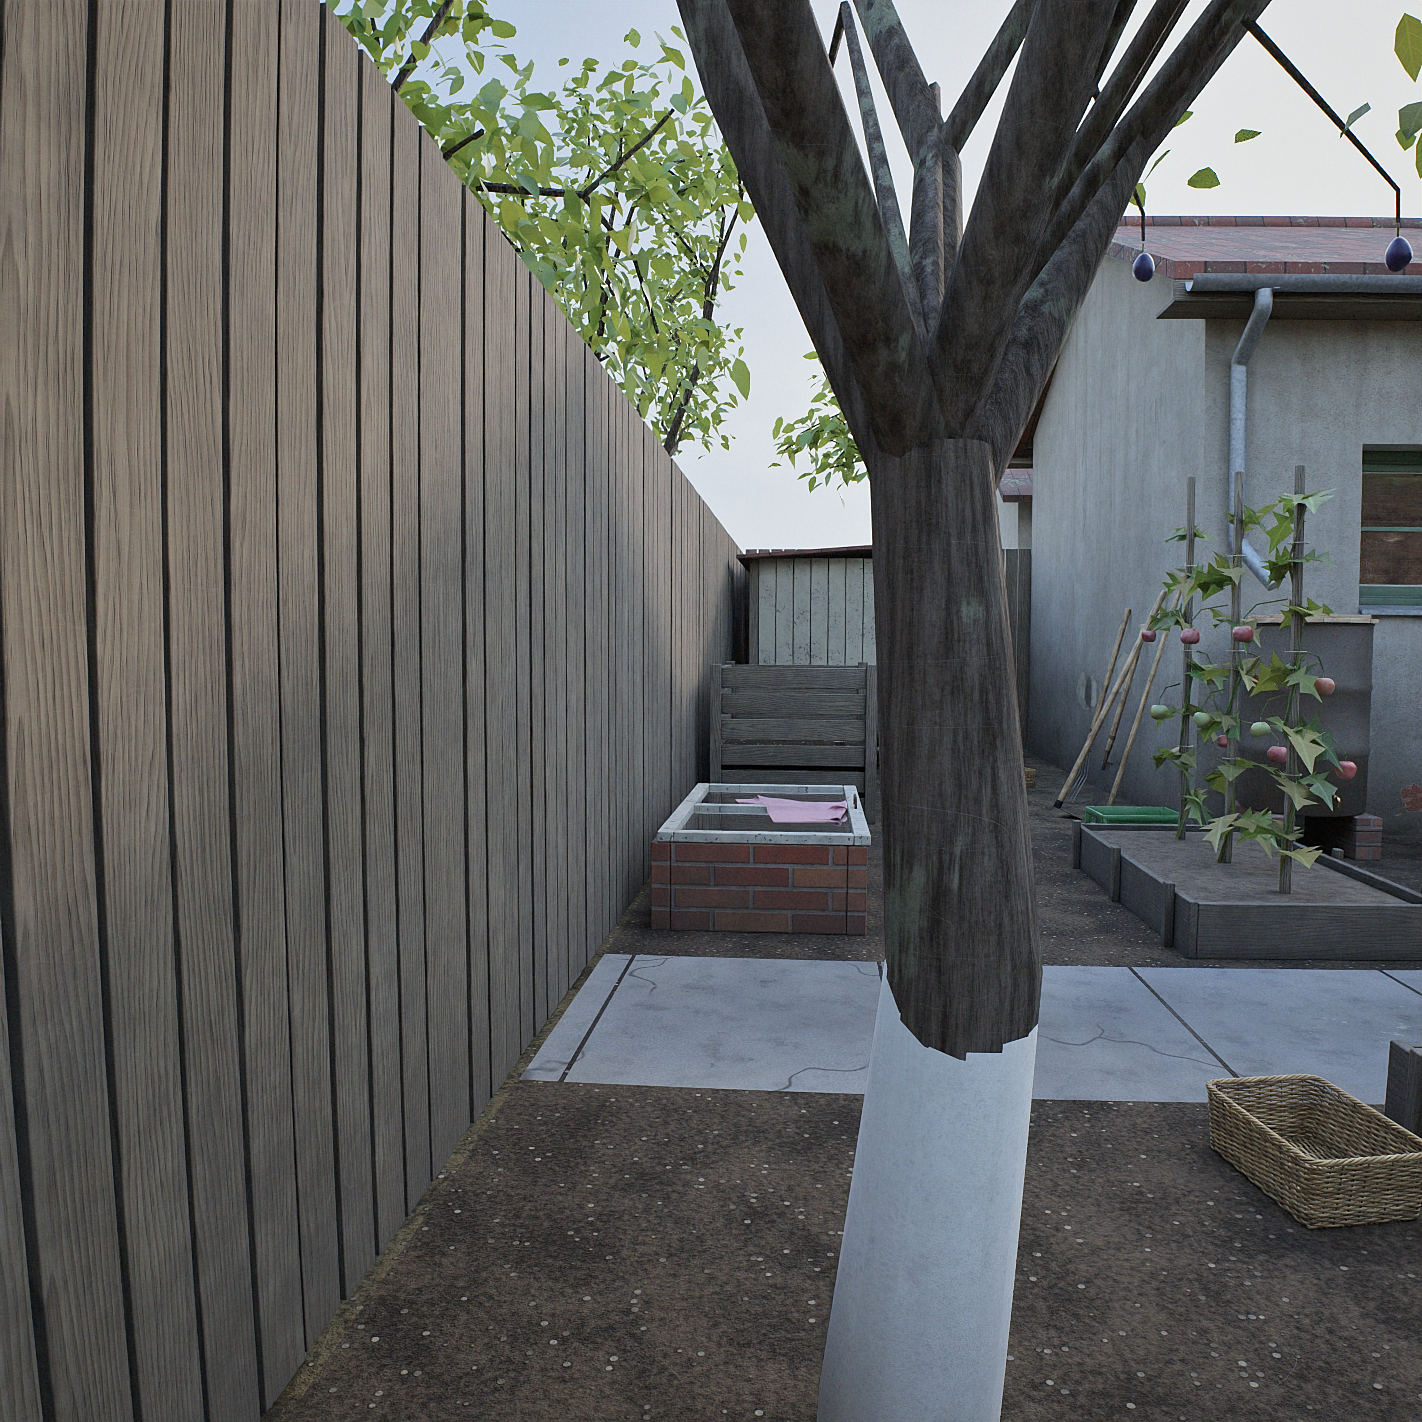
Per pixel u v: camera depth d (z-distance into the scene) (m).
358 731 1.527
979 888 1.024
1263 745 4.964
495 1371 1.393
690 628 5.654
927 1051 1.037
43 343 0.868
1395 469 5.512
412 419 1.709
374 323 1.552
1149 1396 1.335
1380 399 5.286
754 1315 1.524
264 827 1.259
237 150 1.162
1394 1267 1.604
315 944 1.400
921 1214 1.046
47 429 0.877
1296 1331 1.457
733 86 1.129
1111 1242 1.706
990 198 0.939
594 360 3.129
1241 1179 1.904
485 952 2.135
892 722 1.063
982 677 1.030
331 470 1.427
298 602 1.346
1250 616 5.180
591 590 3.124
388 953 1.636
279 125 1.262
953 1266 1.044
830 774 5.890
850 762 5.876
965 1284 1.048
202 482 1.119
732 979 3.118
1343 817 4.947
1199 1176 1.920
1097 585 7.474
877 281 0.948
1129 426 6.695
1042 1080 2.375
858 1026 2.728
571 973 2.909
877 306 0.959
